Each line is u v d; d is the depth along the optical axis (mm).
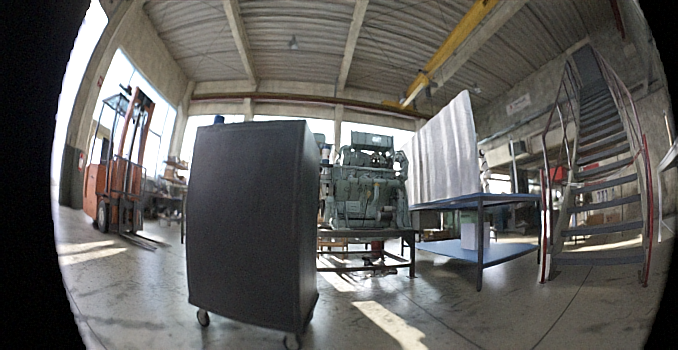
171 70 4782
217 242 722
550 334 528
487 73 6867
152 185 4570
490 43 5271
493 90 7947
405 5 4611
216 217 739
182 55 4823
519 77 6474
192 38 4303
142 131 2018
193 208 729
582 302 583
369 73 7781
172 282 990
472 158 1604
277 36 5494
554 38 3747
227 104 7099
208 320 693
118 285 434
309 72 7649
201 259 697
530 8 3261
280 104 7813
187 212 721
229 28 4653
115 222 1140
